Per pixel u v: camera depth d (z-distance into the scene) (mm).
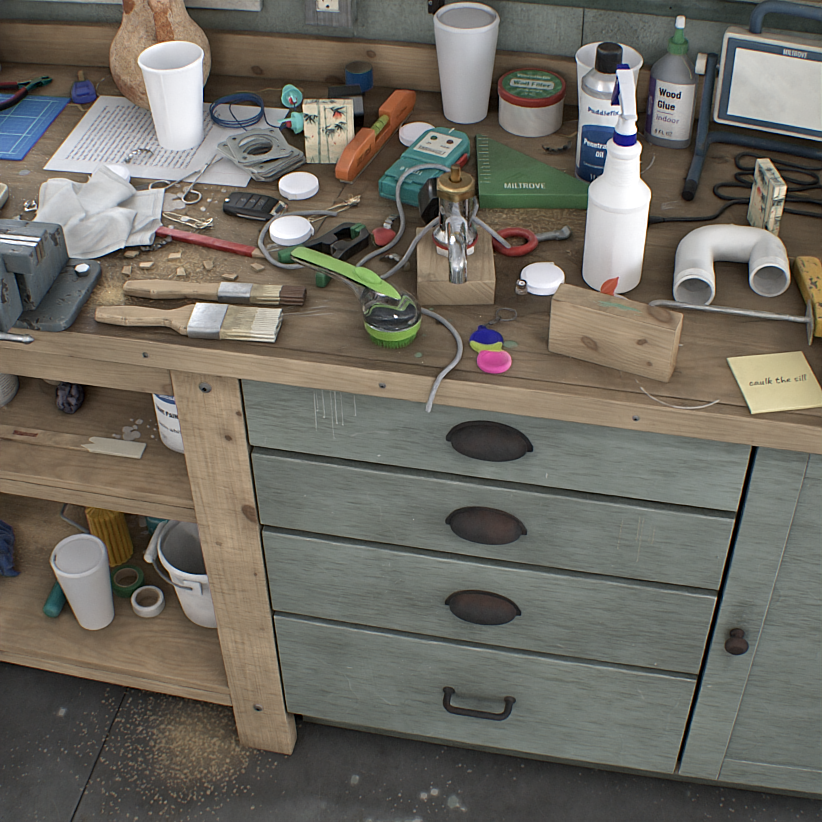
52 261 1547
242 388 1586
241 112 1880
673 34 1795
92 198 1689
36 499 2342
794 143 1804
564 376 1441
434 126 1841
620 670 1799
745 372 1436
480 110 1836
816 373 1439
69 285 1557
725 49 1611
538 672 1838
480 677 1873
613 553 1643
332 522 1714
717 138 1795
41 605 2159
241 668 1985
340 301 1546
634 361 1430
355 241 1604
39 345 1538
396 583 1770
